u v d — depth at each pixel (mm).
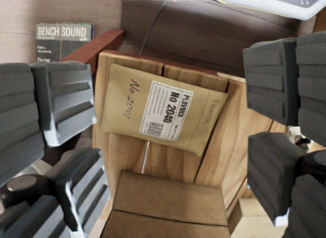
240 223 584
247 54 67
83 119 64
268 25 678
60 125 51
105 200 74
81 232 54
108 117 515
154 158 571
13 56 751
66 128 53
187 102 465
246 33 697
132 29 709
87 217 59
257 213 581
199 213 514
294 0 407
